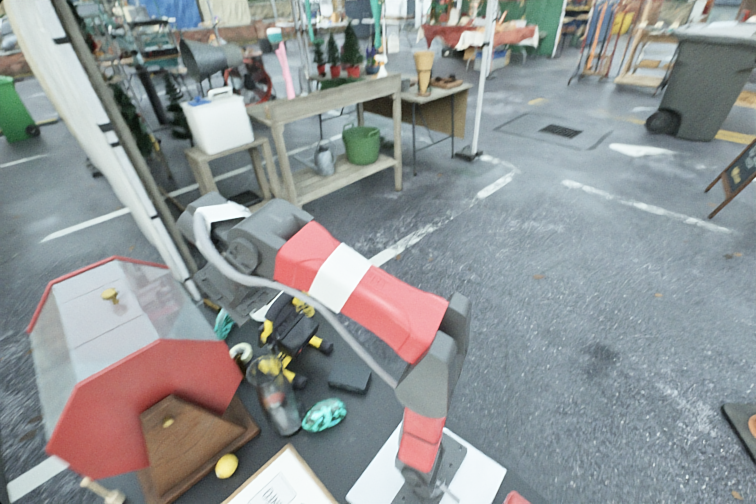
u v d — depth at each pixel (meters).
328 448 0.710
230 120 1.878
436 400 0.365
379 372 0.470
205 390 0.633
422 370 0.342
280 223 0.370
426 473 0.529
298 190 2.585
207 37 12.184
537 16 8.258
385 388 0.814
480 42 6.755
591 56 5.936
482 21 7.761
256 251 0.356
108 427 0.528
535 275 2.183
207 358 0.606
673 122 3.984
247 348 0.896
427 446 0.492
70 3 1.716
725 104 3.579
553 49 8.330
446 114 3.609
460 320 0.371
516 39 7.060
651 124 4.060
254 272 0.415
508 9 8.630
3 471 1.345
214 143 1.871
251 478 0.664
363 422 0.751
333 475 0.670
